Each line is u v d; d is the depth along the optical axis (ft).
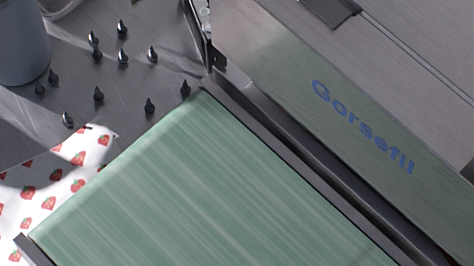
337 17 2.479
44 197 3.339
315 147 3.216
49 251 2.796
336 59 2.438
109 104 3.522
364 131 2.530
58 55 3.607
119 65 3.586
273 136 2.937
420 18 2.490
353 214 2.833
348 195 2.884
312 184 2.873
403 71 2.422
